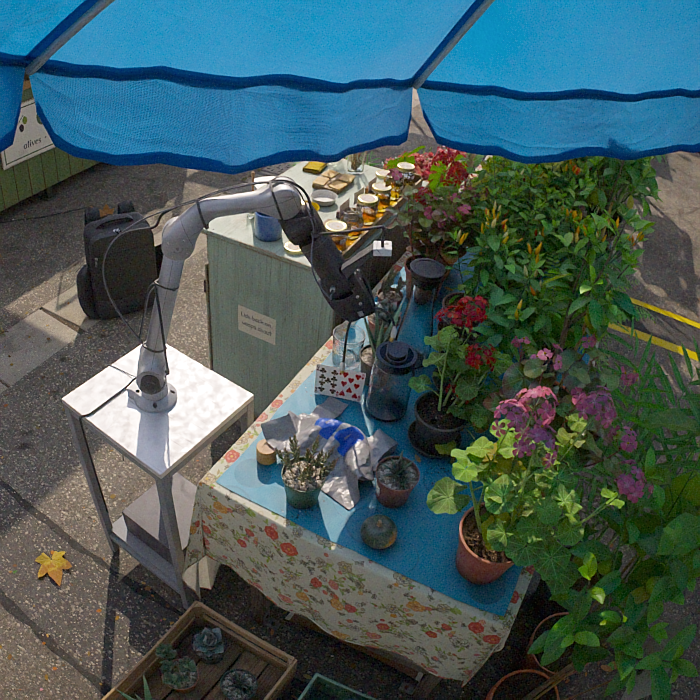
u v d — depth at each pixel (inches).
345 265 47.80
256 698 48.83
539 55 33.85
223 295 79.28
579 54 33.24
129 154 28.96
